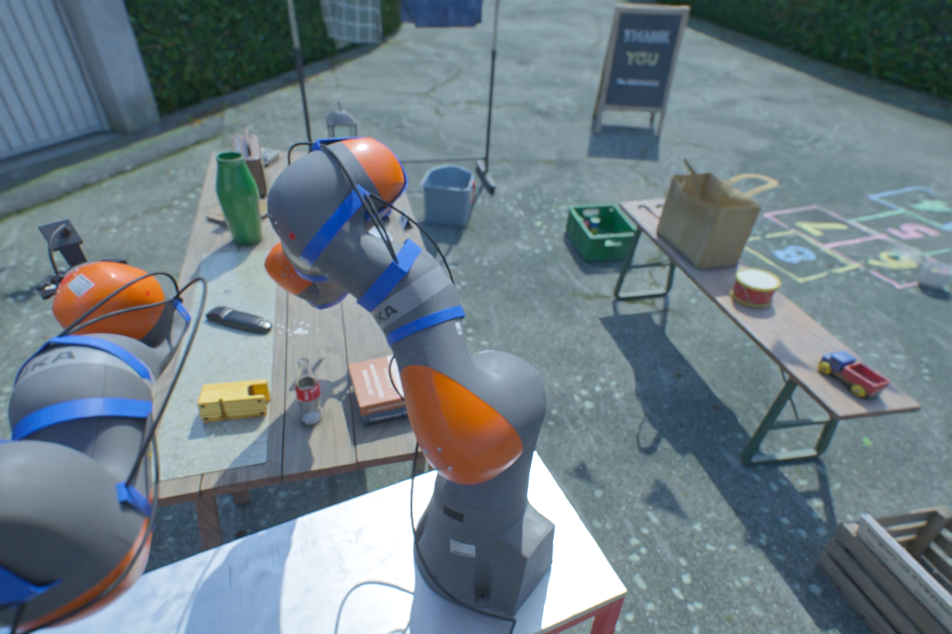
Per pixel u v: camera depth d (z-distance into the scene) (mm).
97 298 859
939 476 2333
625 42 4984
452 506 1007
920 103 6093
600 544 1987
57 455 612
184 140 4596
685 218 2600
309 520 1190
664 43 4964
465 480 873
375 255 871
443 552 1056
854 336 3002
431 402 857
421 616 1054
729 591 1899
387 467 2187
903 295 3322
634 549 1982
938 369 2834
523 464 1009
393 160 928
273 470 1258
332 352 1568
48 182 3876
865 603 1846
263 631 1029
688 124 5535
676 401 2552
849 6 6975
